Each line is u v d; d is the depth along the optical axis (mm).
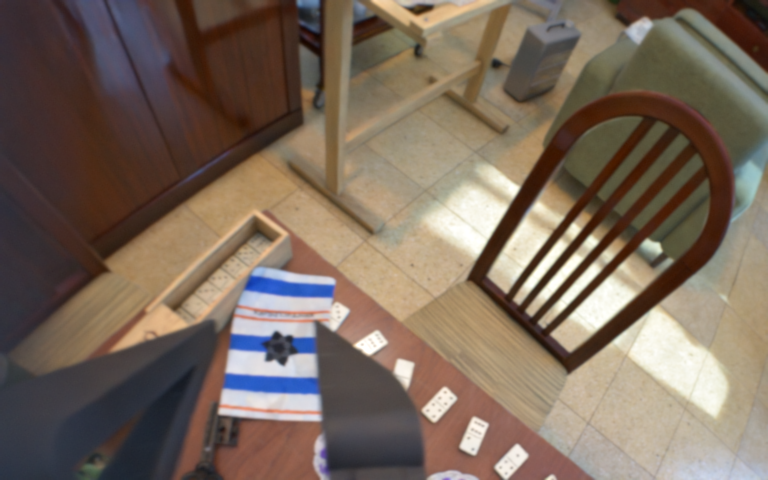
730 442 1736
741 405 1829
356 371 100
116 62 782
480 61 1608
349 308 586
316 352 109
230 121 1195
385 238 1471
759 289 2165
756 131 1177
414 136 1669
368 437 79
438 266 1509
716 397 1785
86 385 72
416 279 1463
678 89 1217
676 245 1661
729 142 1248
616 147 1492
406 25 776
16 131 692
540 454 618
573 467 629
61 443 59
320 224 1399
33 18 600
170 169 1115
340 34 878
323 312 562
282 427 505
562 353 985
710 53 1163
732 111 1174
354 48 1728
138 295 708
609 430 1540
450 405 587
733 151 1263
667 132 578
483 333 946
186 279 470
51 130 753
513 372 941
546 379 967
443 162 1674
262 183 1366
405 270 1459
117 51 768
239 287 495
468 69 1564
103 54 747
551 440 1448
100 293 679
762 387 1922
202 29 903
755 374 1931
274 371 521
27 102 678
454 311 940
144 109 917
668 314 1834
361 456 79
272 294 547
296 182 1415
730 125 1207
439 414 577
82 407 65
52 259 934
